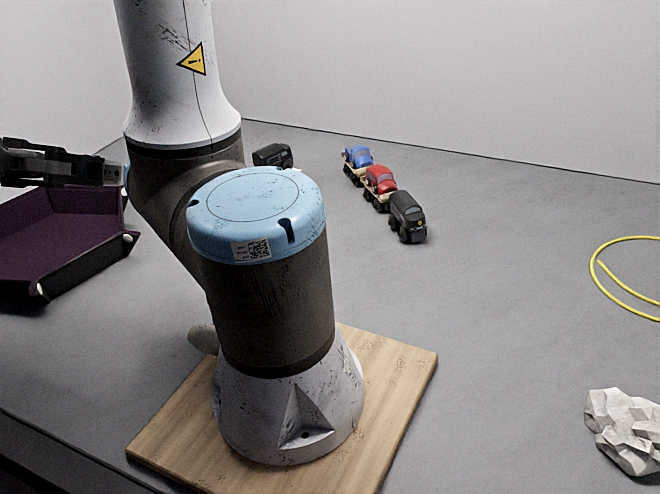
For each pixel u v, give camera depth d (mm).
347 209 733
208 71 394
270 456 422
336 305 587
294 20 835
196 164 406
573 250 632
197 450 444
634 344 516
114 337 572
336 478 417
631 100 685
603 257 618
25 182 442
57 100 839
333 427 423
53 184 418
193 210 345
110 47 903
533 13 680
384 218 710
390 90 828
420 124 838
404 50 783
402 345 518
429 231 681
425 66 782
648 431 402
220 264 336
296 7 821
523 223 680
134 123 404
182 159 401
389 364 501
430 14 737
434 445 447
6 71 760
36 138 822
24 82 786
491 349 523
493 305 570
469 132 809
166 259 673
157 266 663
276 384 396
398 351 513
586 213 687
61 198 761
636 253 620
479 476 423
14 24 755
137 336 571
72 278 629
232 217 336
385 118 860
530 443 442
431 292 592
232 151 424
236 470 428
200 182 395
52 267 670
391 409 462
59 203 764
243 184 367
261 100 951
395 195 669
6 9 740
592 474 418
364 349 517
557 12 667
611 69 676
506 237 660
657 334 523
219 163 414
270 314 356
